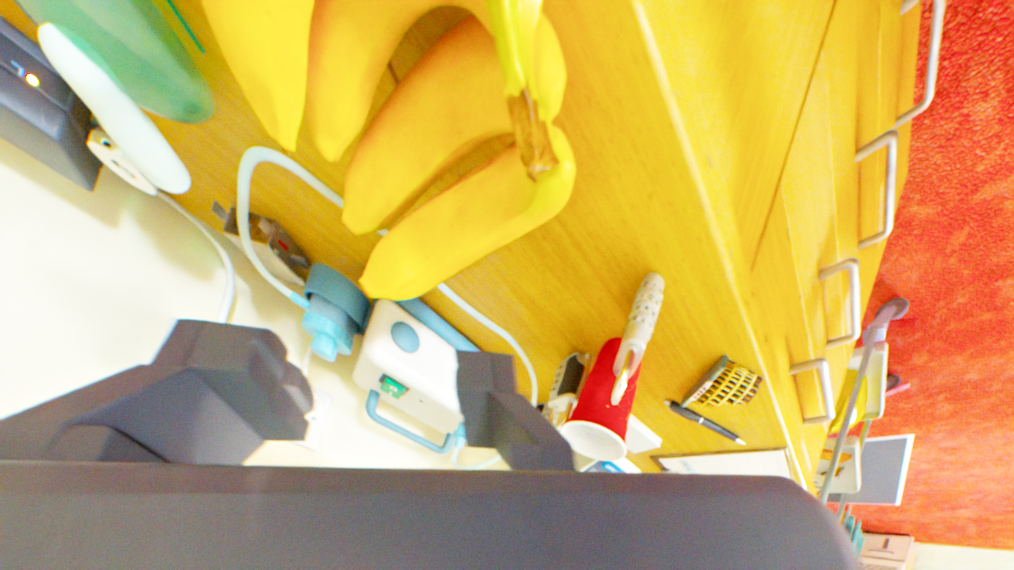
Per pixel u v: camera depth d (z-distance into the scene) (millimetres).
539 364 392
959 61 528
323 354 325
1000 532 1927
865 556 2542
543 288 281
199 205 310
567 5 136
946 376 1068
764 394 324
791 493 59
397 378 349
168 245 331
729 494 56
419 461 537
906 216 725
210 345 57
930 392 1145
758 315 262
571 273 259
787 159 272
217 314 362
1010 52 508
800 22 241
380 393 410
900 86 445
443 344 363
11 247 278
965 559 2466
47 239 288
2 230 274
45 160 245
